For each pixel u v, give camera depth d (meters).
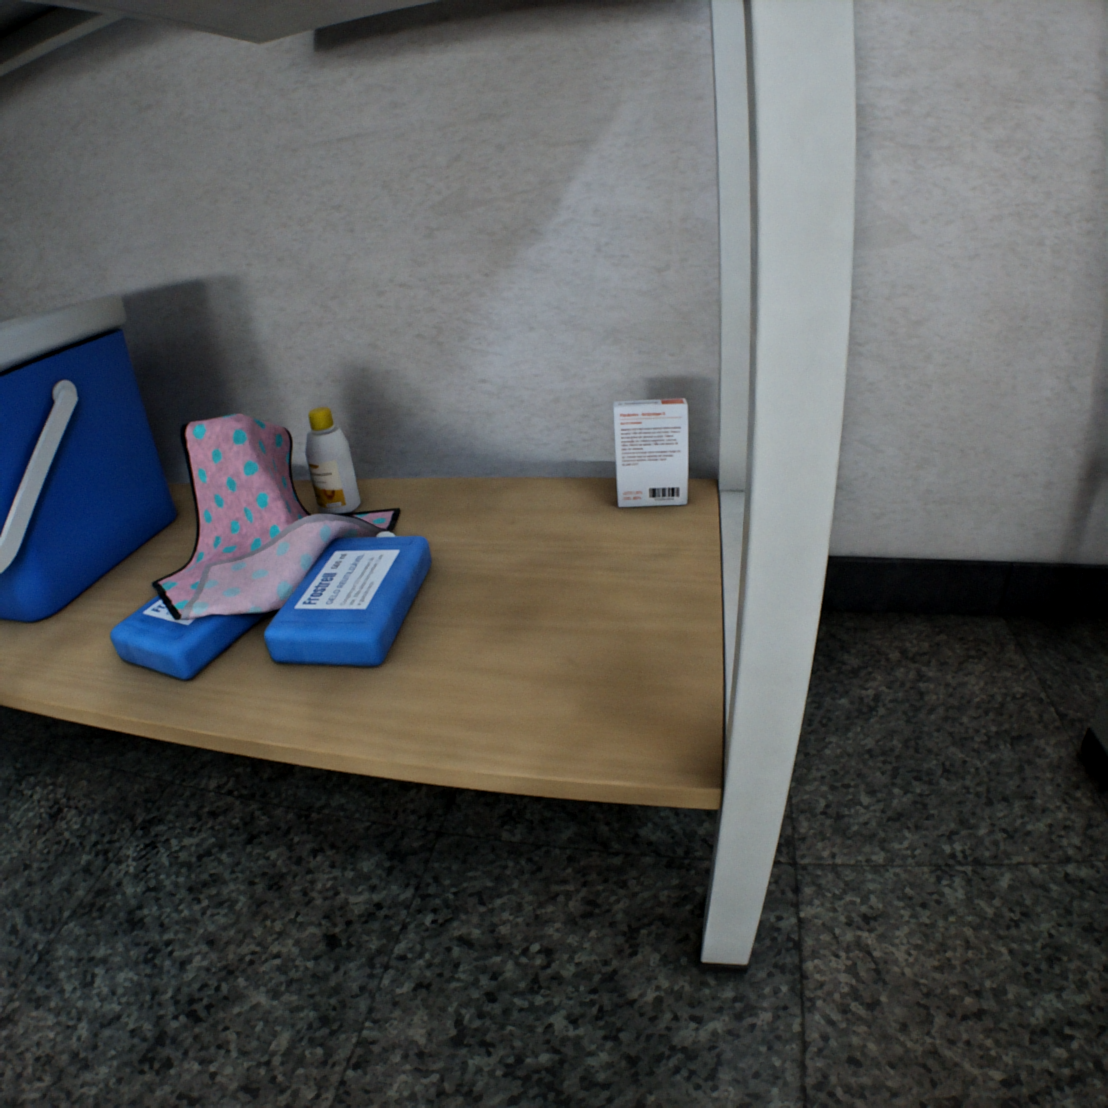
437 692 0.468
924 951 0.445
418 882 0.555
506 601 0.562
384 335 0.794
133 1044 0.416
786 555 0.284
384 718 0.448
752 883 0.398
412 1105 0.388
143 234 0.777
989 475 0.727
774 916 0.495
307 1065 0.412
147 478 0.721
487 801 0.632
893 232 0.625
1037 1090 0.335
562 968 0.477
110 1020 0.432
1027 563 0.763
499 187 0.684
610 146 0.641
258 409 0.878
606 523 0.668
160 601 0.540
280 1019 0.444
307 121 0.676
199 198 0.742
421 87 0.640
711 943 0.441
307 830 0.610
